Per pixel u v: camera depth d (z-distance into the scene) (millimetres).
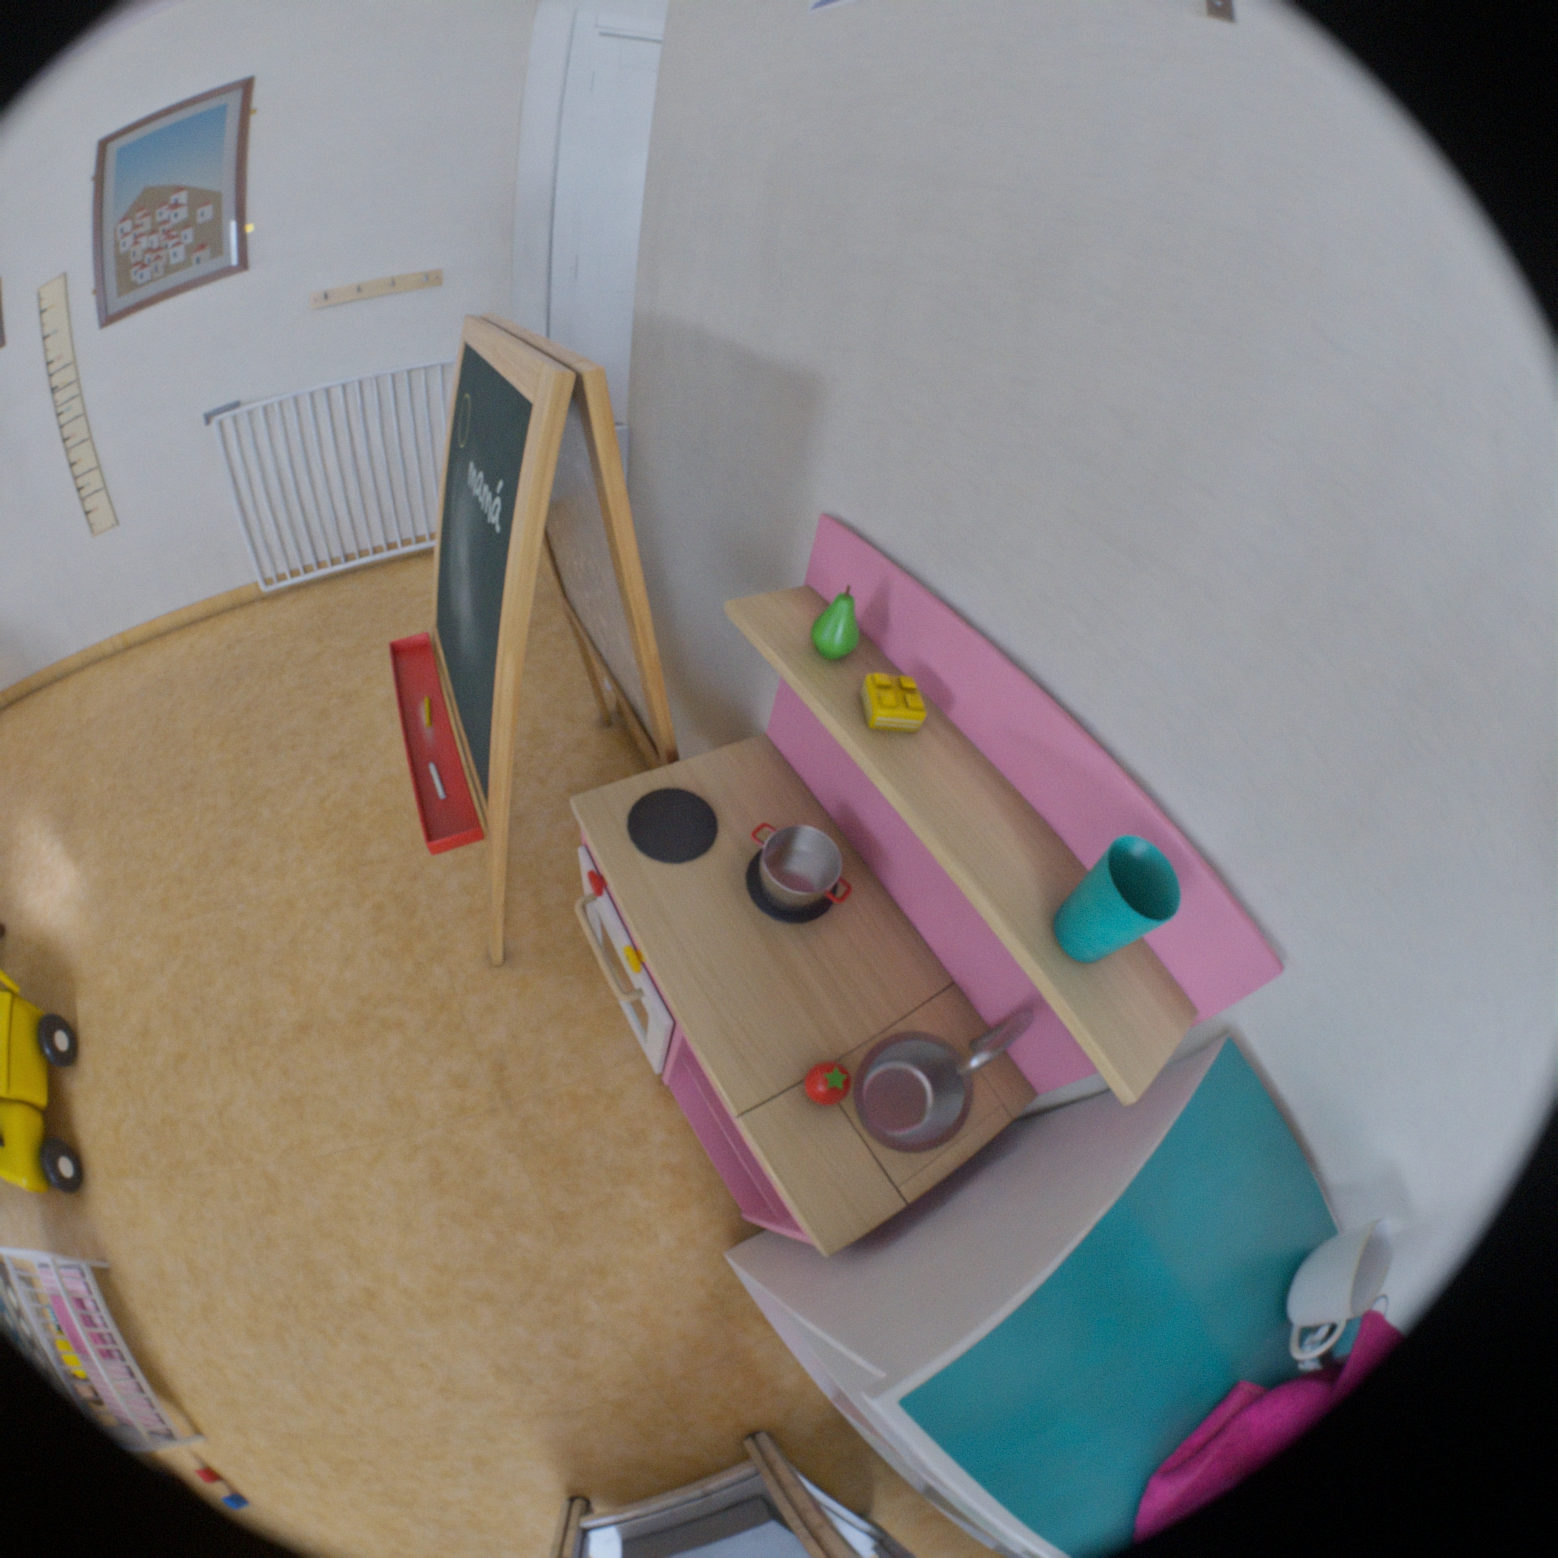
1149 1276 160
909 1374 148
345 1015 895
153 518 1326
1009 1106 473
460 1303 555
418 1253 607
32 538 999
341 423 1550
